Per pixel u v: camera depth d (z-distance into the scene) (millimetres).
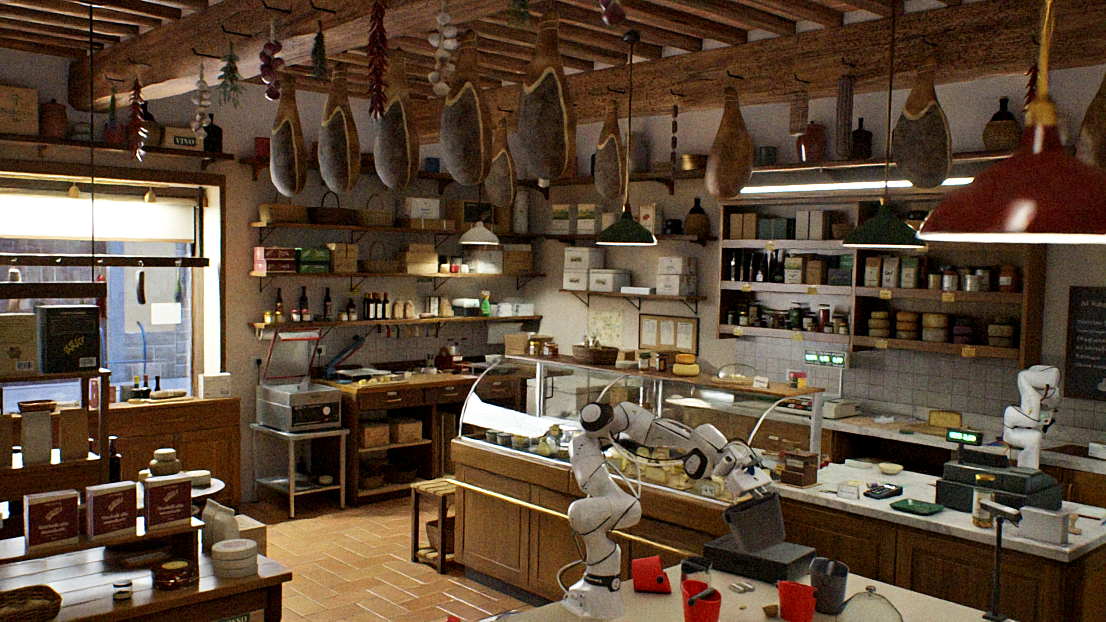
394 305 7887
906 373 6322
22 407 5956
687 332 7647
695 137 7556
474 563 5568
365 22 3728
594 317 8422
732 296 7211
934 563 3756
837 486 4274
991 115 5883
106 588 3196
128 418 6349
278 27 4228
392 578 5685
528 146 3466
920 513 3807
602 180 5886
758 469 3143
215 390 6792
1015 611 3535
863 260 6355
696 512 4313
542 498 5121
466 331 8647
